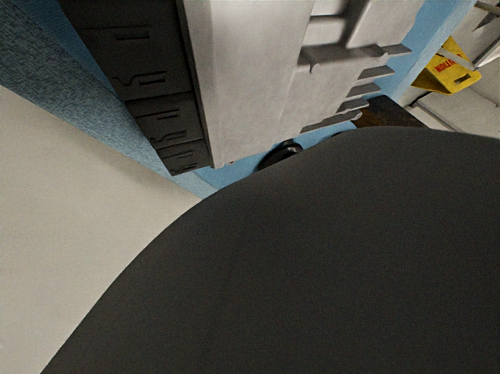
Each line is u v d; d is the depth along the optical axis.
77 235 0.152
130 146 0.132
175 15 0.053
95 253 0.159
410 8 0.107
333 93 0.125
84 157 0.199
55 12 0.066
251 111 0.099
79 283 0.137
